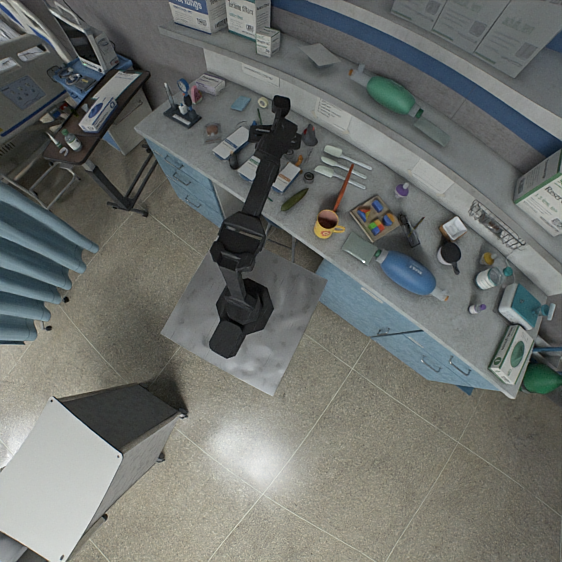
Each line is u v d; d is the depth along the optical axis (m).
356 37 0.762
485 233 1.107
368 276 1.044
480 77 0.464
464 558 1.444
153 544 1.368
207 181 1.264
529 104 0.442
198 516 1.452
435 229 1.127
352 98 0.792
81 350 1.706
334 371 1.793
